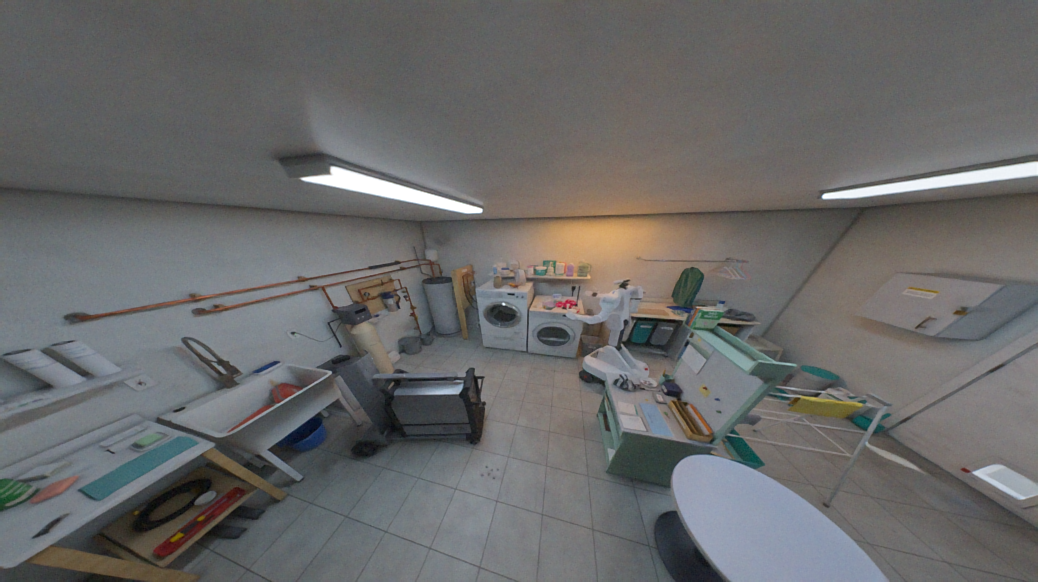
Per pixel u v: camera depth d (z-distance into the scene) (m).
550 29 0.219
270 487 1.312
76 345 0.944
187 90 0.302
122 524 1.112
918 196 1.407
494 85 0.300
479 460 1.608
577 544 1.167
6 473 0.882
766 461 1.573
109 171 0.656
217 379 1.423
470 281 3.397
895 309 1.643
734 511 0.866
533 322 2.710
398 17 0.205
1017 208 1.348
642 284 2.921
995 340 1.370
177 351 1.259
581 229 2.733
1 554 0.680
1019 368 1.291
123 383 1.111
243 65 0.259
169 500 1.211
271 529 1.244
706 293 2.789
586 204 1.572
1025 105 0.368
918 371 1.643
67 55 0.242
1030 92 0.333
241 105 0.338
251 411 1.506
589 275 3.027
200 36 0.221
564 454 1.643
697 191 1.121
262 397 1.559
